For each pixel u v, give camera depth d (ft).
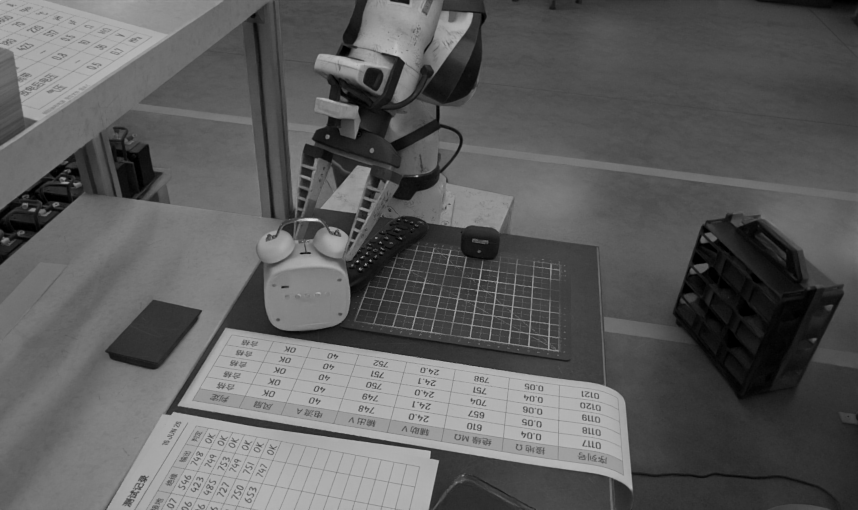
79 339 2.818
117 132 5.810
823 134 11.071
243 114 10.411
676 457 5.652
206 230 3.498
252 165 9.168
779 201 9.213
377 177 2.705
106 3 2.470
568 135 10.486
